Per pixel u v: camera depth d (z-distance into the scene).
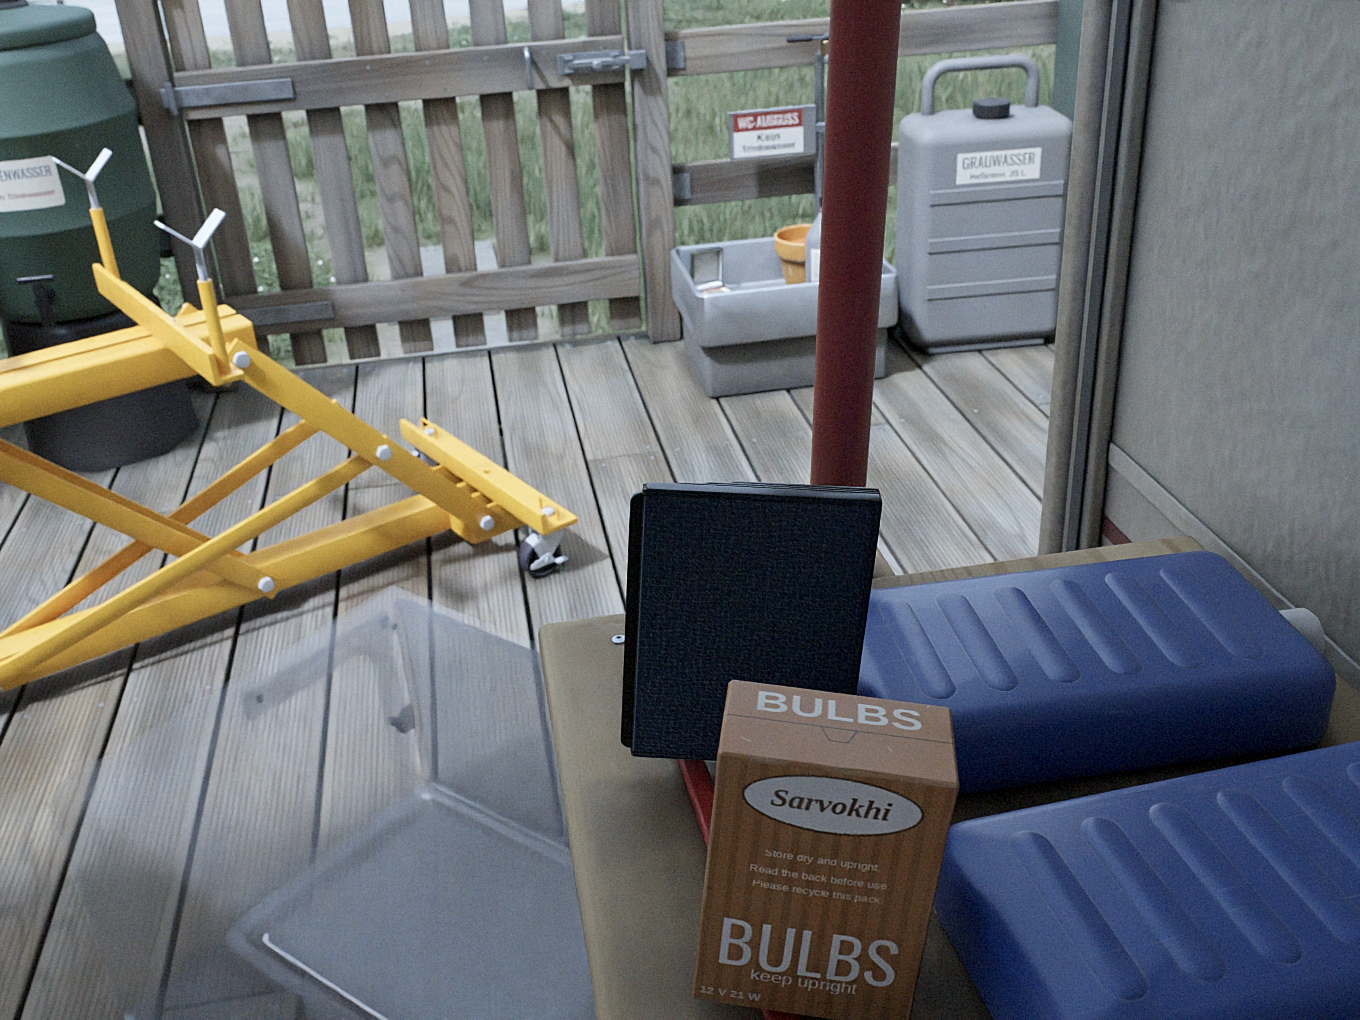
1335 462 0.526
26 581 2.259
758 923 0.360
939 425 2.609
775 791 0.340
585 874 0.436
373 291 2.908
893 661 0.472
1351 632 0.530
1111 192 0.658
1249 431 0.582
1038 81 2.789
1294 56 0.519
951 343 2.909
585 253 5.468
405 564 2.243
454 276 2.924
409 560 2.254
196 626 2.105
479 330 3.012
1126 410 0.692
